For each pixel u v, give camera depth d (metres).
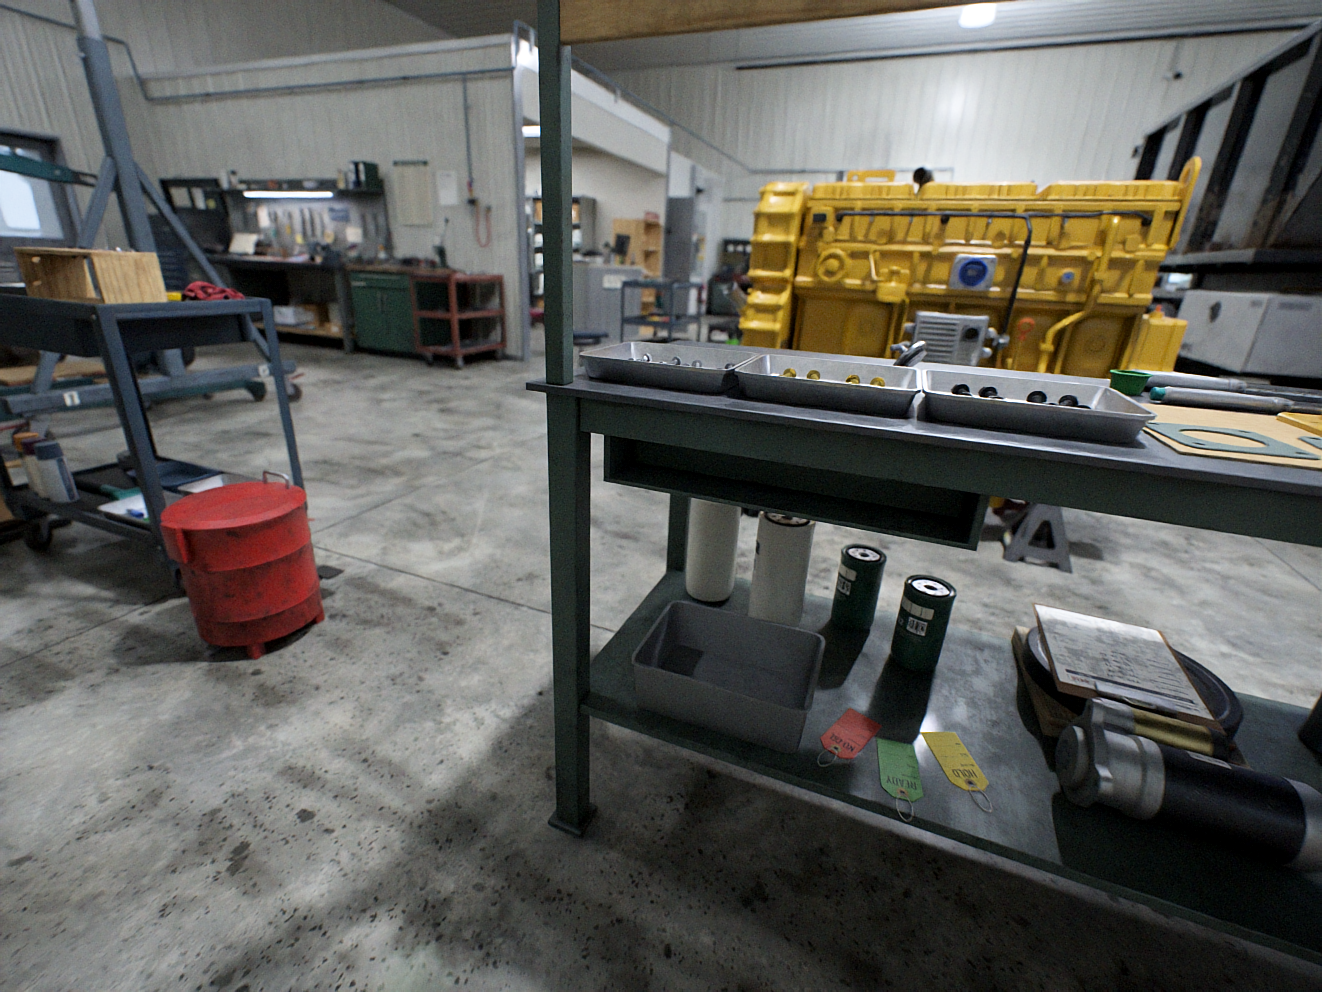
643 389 0.827
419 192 6.135
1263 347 3.522
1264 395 0.935
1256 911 0.750
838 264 2.318
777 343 2.382
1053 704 1.042
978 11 8.350
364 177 6.054
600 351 0.938
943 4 0.547
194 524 1.428
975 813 0.870
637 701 1.044
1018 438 0.660
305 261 6.172
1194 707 0.980
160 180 7.396
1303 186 3.390
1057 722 1.011
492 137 5.666
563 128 0.720
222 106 6.786
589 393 0.808
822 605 1.393
